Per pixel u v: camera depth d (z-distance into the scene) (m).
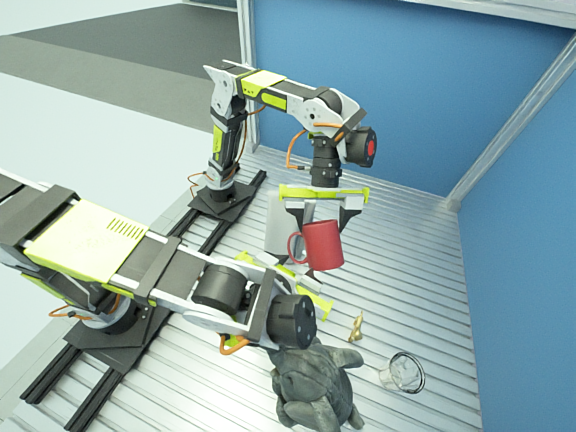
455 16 0.603
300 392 0.368
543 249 0.500
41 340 1.165
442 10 0.604
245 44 0.814
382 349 0.592
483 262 0.681
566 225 0.465
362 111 0.402
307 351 0.393
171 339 0.574
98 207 0.249
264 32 0.794
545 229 0.511
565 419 0.358
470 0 0.554
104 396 0.475
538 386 0.416
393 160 0.956
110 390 0.490
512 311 0.527
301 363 0.376
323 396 0.364
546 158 0.570
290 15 0.733
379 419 0.500
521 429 0.419
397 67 0.730
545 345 0.429
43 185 0.236
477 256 0.718
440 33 0.638
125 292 0.228
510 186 0.670
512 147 0.716
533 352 0.447
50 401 0.478
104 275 0.220
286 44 0.796
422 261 0.781
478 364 0.573
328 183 0.447
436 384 0.548
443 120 0.787
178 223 0.771
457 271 0.757
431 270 0.753
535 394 0.416
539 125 0.629
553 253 0.474
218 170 0.702
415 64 0.707
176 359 0.547
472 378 0.571
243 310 0.296
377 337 0.610
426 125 0.818
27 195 0.229
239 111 0.574
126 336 0.526
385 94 0.796
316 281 0.410
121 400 0.490
